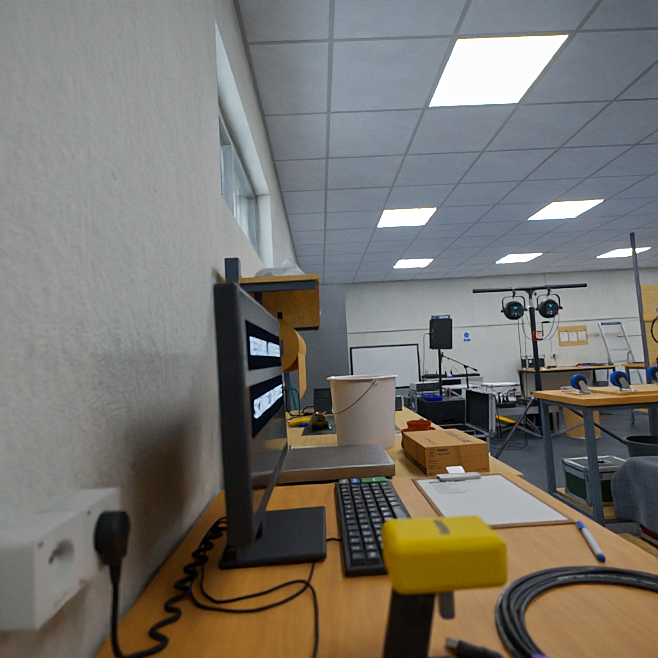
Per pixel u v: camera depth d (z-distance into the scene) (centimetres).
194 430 93.3
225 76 167.7
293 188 377.3
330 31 198.5
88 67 56.1
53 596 36.0
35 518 39.1
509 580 58.5
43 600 34.8
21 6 43.3
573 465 275.8
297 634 49.5
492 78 239.9
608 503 261.2
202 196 110.9
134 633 51.4
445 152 325.5
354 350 816.2
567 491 284.3
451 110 269.4
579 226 548.9
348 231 514.4
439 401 527.2
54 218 46.9
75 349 49.6
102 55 60.2
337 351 330.8
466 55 220.1
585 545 67.4
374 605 54.4
